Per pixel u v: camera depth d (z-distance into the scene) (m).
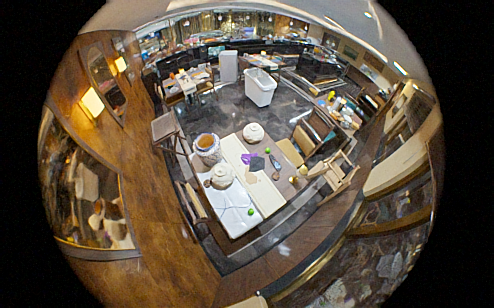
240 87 3.182
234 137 1.394
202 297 0.544
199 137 1.041
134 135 1.138
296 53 5.294
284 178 1.169
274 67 2.557
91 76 0.331
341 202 1.125
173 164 1.934
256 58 2.712
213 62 3.940
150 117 2.092
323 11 1.233
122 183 0.614
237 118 2.570
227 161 1.250
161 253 0.613
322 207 1.520
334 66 3.290
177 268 0.637
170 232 0.936
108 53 0.540
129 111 1.151
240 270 1.152
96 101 0.378
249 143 1.359
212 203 1.049
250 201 1.063
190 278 0.661
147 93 2.404
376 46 1.290
